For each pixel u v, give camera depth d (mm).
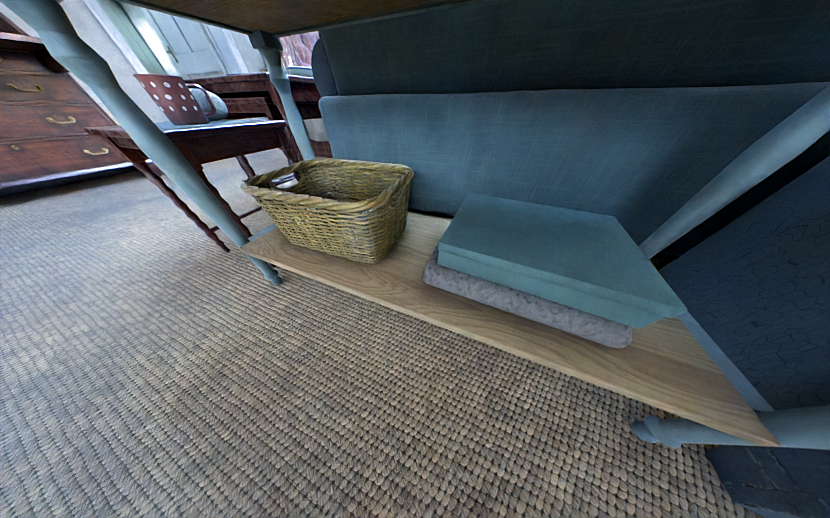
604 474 293
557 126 416
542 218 341
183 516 266
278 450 316
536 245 277
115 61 1496
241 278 631
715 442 243
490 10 362
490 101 436
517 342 279
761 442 201
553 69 389
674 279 422
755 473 260
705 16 291
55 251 759
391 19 421
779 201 305
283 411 356
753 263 314
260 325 496
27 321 512
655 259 686
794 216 287
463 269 303
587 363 256
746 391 231
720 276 350
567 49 363
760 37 288
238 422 345
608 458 306
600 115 384
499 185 546
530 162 479
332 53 516
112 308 542
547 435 327
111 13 2327
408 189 436
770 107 306
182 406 364
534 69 398
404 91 520
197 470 300
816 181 276
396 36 440
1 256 737
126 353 443
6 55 989
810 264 263
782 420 195
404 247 465
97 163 1295
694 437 258
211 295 576
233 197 1186
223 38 2030
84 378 403
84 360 432
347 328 487
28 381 400
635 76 357
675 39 314
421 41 430
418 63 462
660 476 291
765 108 308
